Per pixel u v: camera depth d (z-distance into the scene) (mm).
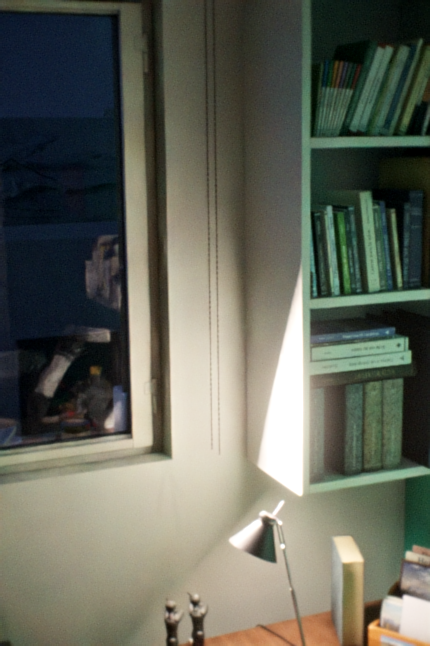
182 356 2253
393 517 2565
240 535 1927
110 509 2244
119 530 2261
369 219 2090
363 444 2174
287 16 1985
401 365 2181
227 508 2364
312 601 2507
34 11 2065
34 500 2169
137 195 2196
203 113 2177
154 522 2293
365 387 2150
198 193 2204
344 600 2196
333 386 2178
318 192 2318
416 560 2243
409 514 2556
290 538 2449
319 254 2056
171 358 2243
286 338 2110
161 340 2288
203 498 2334
